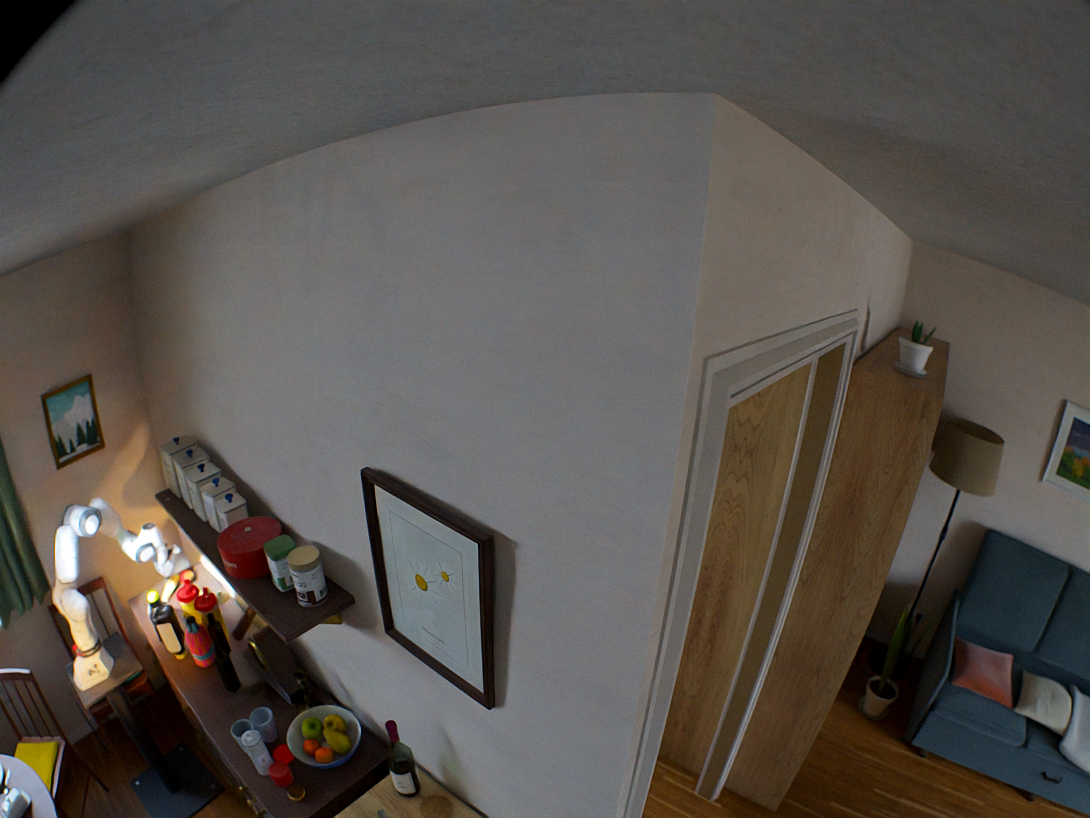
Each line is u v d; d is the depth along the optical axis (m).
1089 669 2.457
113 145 0.356
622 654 0.896
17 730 1.601
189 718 2.254
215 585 2.284
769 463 1.834
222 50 0.228
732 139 0.536
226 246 1.182
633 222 0.599
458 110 0.640
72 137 0.250
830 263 1.049
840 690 3.162
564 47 0.357
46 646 1.970
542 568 0.923
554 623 0.961
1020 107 0.221
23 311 1.415
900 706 3.034
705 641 2.293
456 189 0.715
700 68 0.387
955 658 2.774
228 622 2.091
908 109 0.348
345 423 1.106
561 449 0.801
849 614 1.870
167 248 1.476
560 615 0.944
